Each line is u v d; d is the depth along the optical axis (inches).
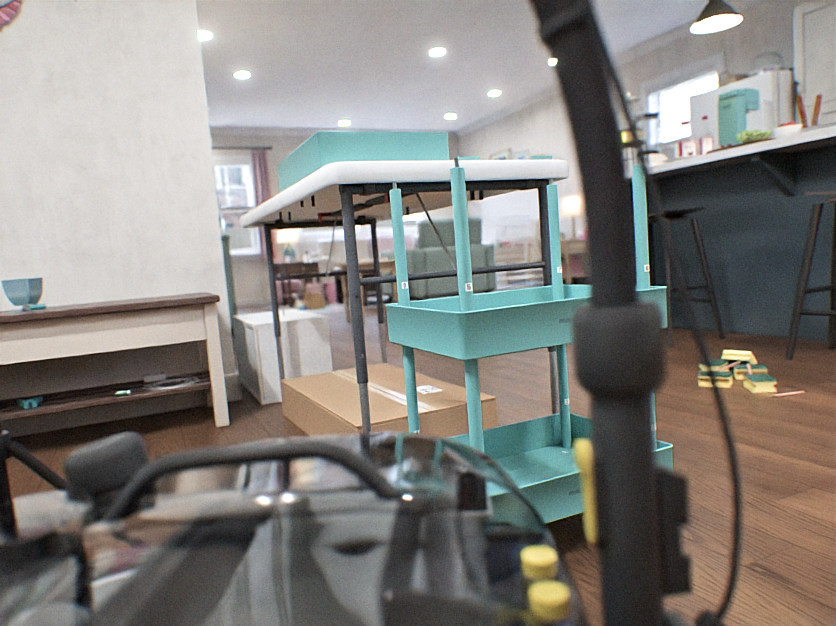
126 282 91.80
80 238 88.96
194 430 82.04
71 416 89.22
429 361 120.83
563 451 52.52
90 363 90.37
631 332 14.07
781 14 202.86
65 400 79.37
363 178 48.45
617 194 14.53
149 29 91.28
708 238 128.75
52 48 86.26
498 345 37.18
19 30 84.53
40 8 85.42
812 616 32.86
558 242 51.63
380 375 83.87
